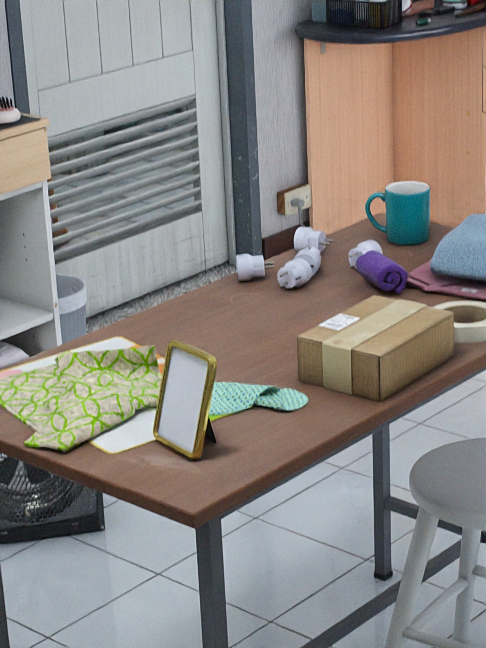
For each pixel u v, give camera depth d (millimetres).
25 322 3909
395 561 3327
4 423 2255
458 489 2636
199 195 4943
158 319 2604
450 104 5184
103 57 4523
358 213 5323
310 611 3162
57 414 2222
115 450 2155
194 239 4955
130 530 3502
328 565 3324
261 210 5023
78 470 2110
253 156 4933
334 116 5123
